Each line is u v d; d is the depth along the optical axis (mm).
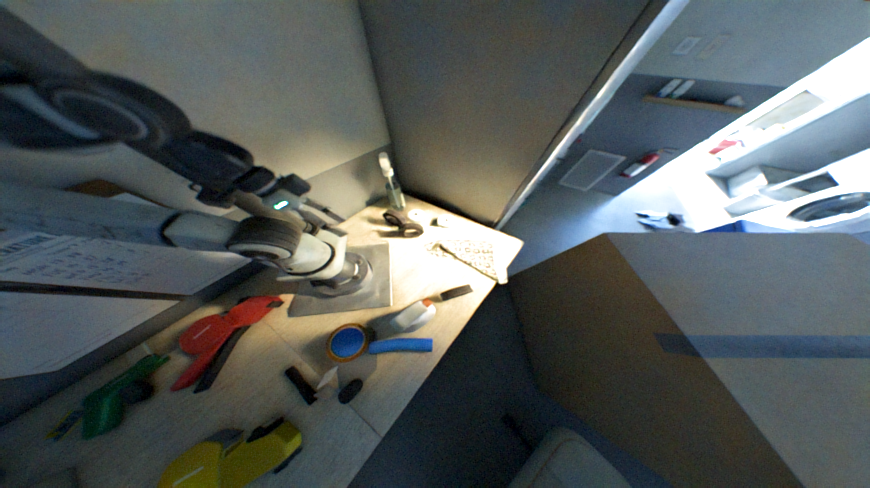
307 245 325
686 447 425
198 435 337
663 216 1768
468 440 889
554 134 343
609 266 610
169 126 132
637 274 528
